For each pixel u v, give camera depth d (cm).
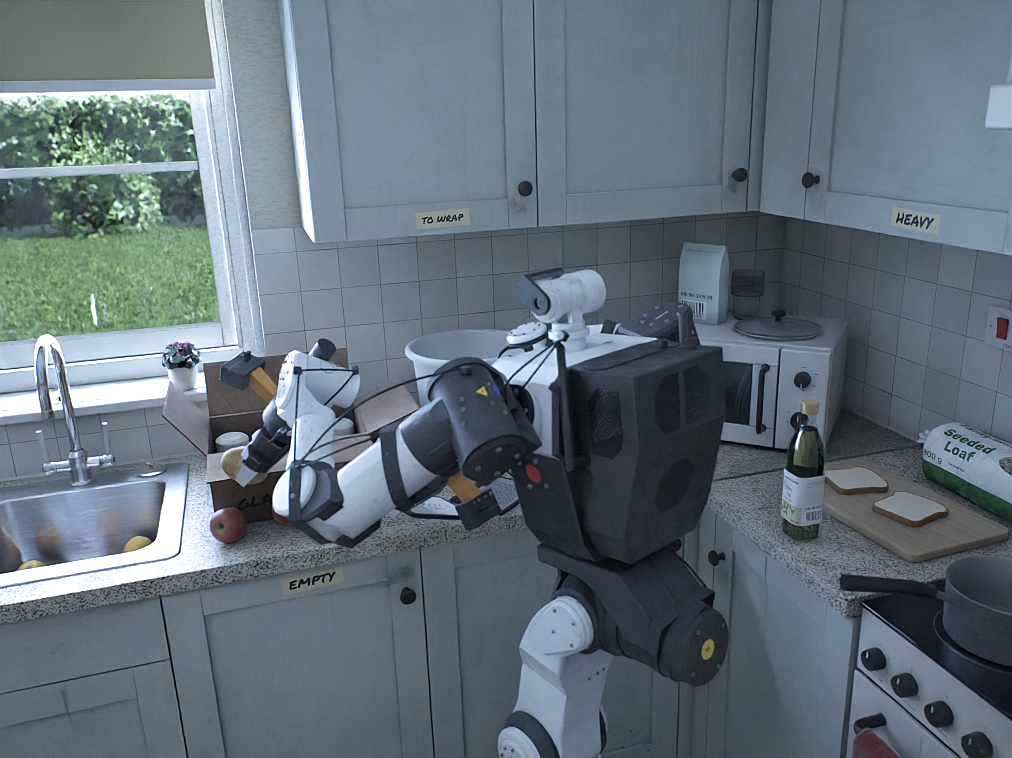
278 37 195.3
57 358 189.3
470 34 177.5
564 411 114.7
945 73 149.7
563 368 113.4
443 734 189.9
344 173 177.7
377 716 184.3
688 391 117.4
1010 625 124.5
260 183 202.8
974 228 146.6
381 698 183.3
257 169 201.8
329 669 177.5
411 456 114.1
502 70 181.6
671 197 200.9
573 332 127.4
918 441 192.8
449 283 222.8
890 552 158.3
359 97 174.4
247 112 197.7
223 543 169.7
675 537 127.1
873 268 215.6
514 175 187.9
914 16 154.8
